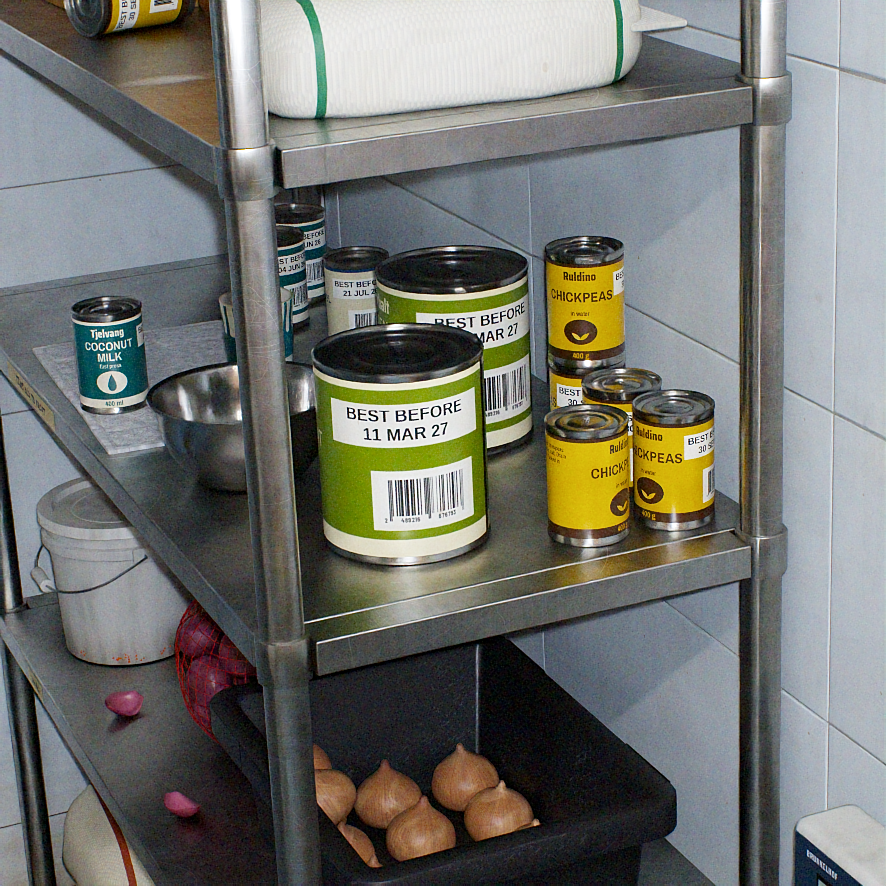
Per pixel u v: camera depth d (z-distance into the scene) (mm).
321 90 1782
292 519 1806
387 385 1926
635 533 2029
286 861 1905
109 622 2787
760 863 2114
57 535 2772
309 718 1873
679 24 1879
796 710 2104
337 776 2258
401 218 2811
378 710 2427
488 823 2323
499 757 2441
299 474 2183
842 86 1848
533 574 1954
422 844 2289
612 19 1850
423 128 1752
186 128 1788
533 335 2506
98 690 2750
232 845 2387
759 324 1933
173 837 2408
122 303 2396
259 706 2371
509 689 2405
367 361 1976
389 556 1981
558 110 1793
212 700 2354
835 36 1845
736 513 2063
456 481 1974
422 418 1939
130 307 2381
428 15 1789
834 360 1938
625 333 2294
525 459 2218
